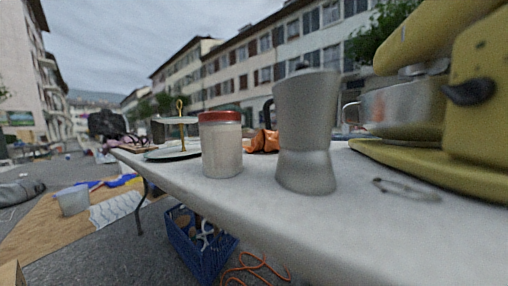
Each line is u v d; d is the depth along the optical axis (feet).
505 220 0.271
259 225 0.339
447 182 0.382
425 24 0.510
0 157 13.003
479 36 0.350
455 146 0.417
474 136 0.367
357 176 0.568
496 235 0.239
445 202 0.349
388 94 0.687
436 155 0.512
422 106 0.581
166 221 2.439
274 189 0.507
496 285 0.167
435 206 0.336
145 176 0.939
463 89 0.375
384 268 0.204
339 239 0.265
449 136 0.436
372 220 0.308
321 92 0.396
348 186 0.486
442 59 0.621
